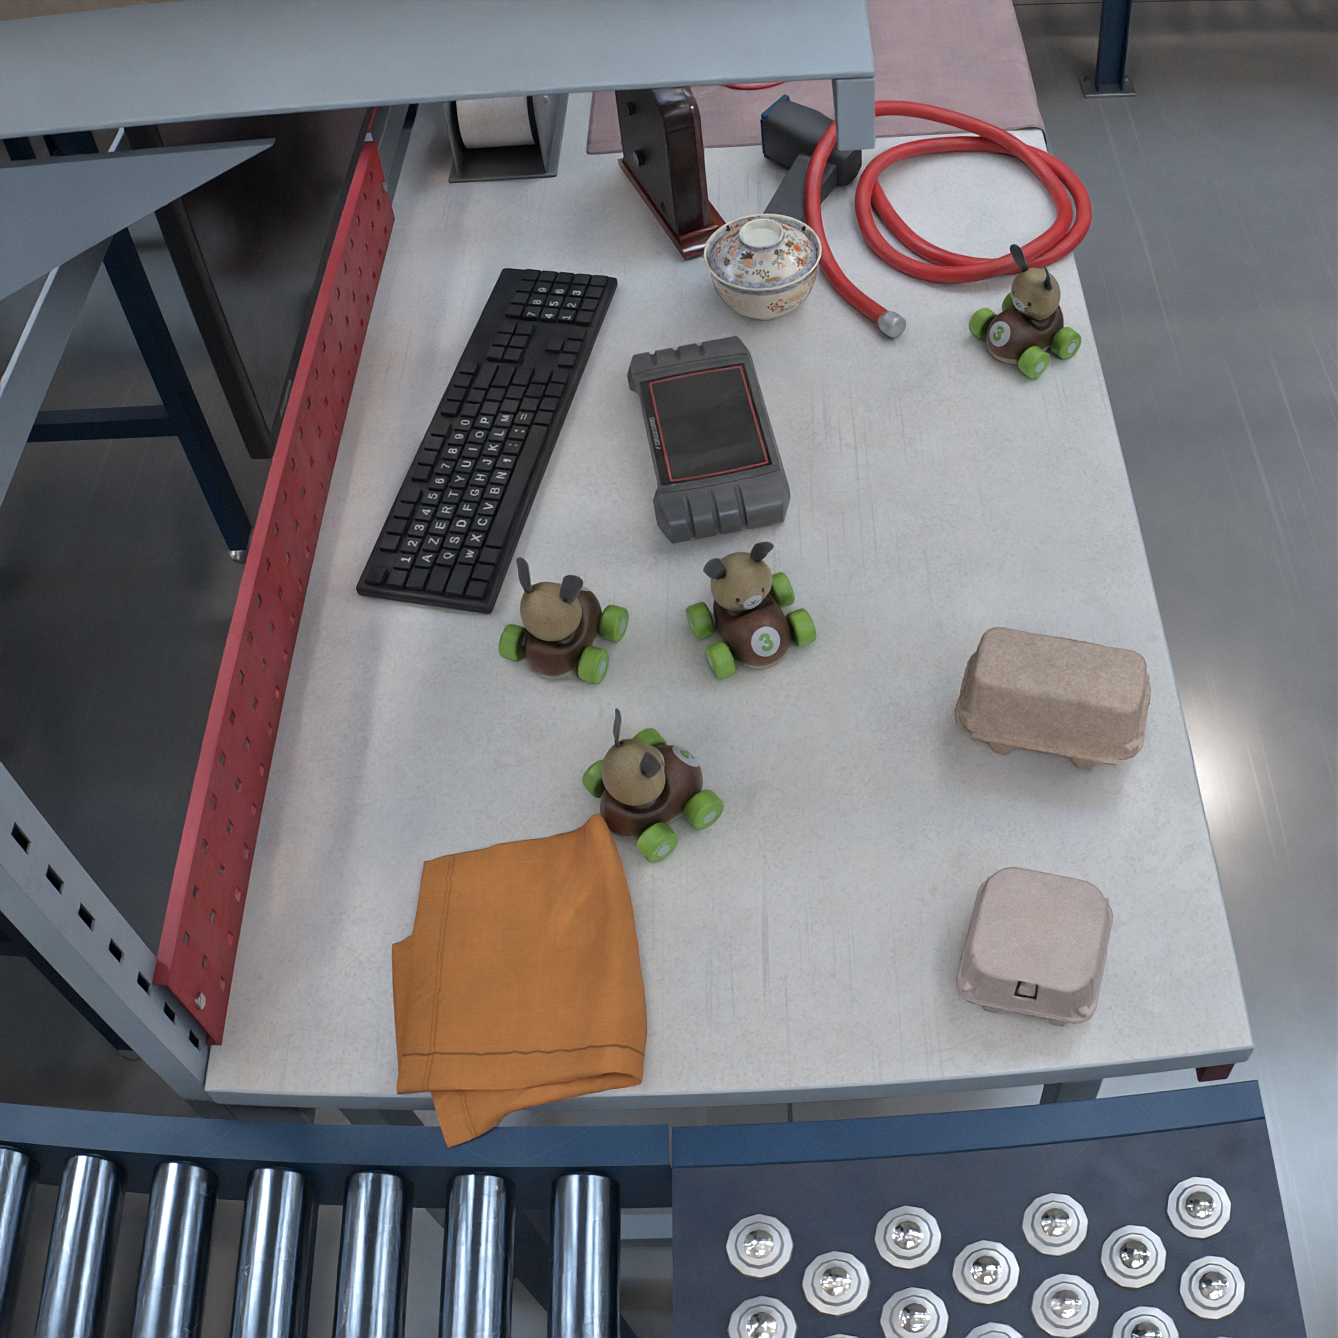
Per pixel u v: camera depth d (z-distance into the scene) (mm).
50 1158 995
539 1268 1191
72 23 503
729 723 1250
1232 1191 972
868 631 1316
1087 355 1558
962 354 1561
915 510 1414
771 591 1320
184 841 1037
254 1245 928
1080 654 1178
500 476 1422
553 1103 1028
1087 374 1539
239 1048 1034
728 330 1591
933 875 1148
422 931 1103
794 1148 1004
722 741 1237
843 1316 917
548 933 1103
